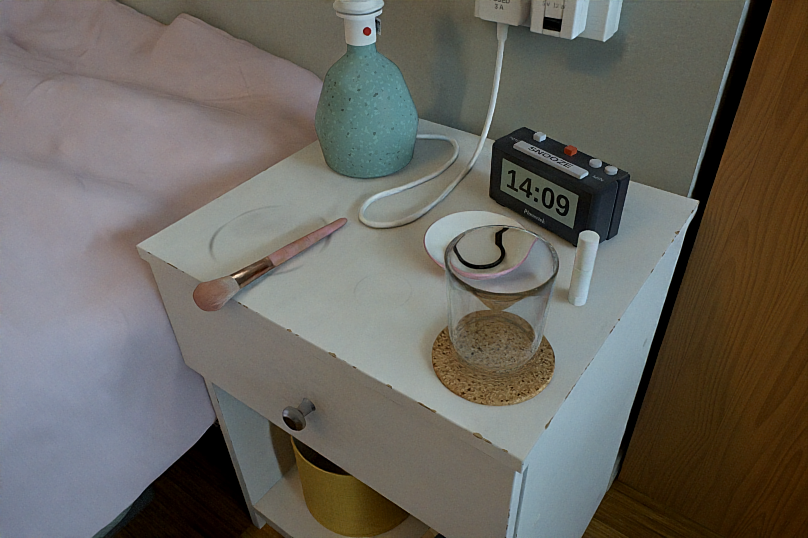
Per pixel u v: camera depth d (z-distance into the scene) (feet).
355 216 2.147
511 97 2.454
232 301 1.841
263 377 2.030
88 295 2.190
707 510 3.083
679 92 2.066
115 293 2.206
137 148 2.691
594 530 3.153
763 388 2.533
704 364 2.643
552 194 1.934
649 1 1.976
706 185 2.527
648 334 2.421
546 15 1.970
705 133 2.086
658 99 2.119
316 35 2.896
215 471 3.476
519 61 2.352
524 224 2.083
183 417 2.554
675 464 3.049
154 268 2.094
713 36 1.920
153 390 2.413
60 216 2.278
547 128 2.431
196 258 1.991
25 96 2.937
